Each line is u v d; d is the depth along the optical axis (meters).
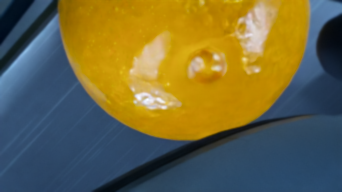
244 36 0.179
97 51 0.185
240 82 0.186
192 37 0.176
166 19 0.175
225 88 0.186
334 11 0.283
